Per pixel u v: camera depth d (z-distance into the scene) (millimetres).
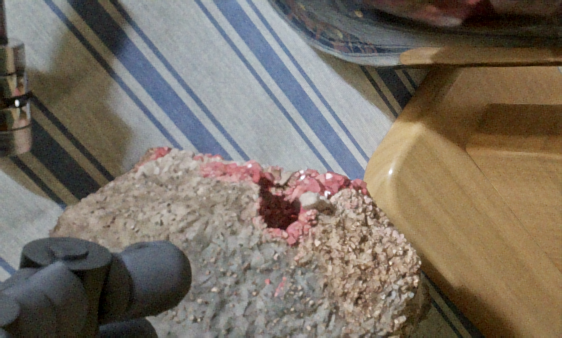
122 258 141
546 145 295
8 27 218
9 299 117
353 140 296
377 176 293
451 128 309
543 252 347
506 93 330
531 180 308
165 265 144
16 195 220
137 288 140
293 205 250
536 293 344
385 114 306
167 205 208
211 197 210
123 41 239
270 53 272
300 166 281
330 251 219
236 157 265
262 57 270
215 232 209
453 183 310
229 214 210
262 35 270
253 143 269
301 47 281
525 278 339
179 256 148
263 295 212
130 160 241
